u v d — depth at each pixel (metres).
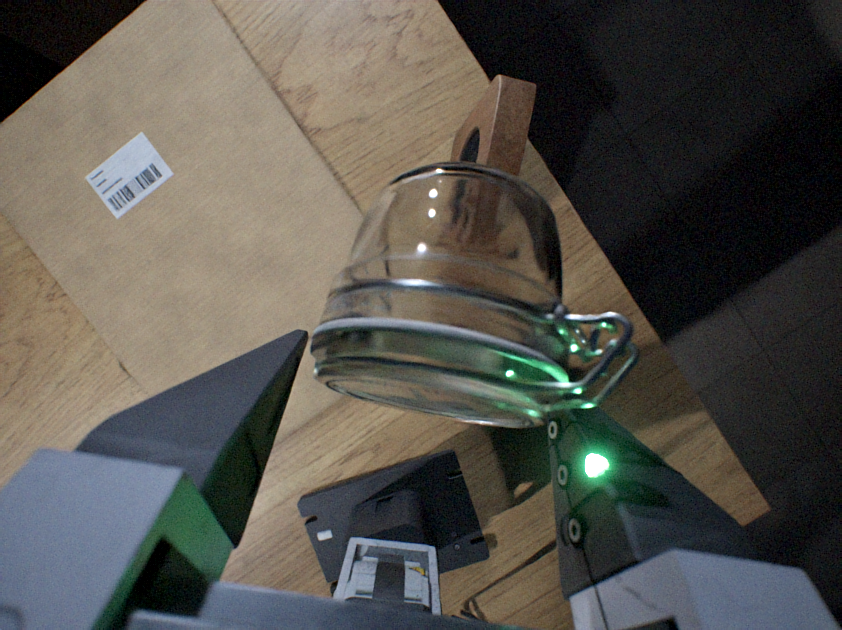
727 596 0.055
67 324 0.378
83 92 0.350
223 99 0.349
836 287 1.239
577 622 0.081
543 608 0.401
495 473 0.386
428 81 0.348
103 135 0.354
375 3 0.342
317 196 0.356
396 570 0.267
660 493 0.078
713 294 1.248
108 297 0.370
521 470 0.385
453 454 0.375
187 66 0.346
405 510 0.343
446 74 0.347
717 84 1.181
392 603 0.238
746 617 0.053
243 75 0.346
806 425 1.289
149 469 0.056
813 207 1.214
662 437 0.379
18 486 0.051
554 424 0.106
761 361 1.269
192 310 0.370
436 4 0.341
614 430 0.096
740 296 1.248
